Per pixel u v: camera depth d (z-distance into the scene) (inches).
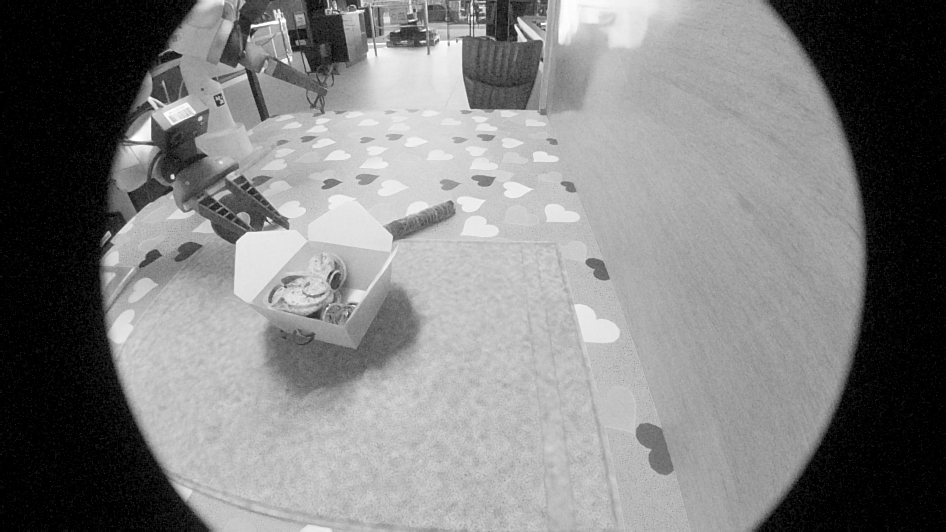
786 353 6.84
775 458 6.65
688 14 10.51
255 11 18.04
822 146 5.79
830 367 5.49
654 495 10.59
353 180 28.42
